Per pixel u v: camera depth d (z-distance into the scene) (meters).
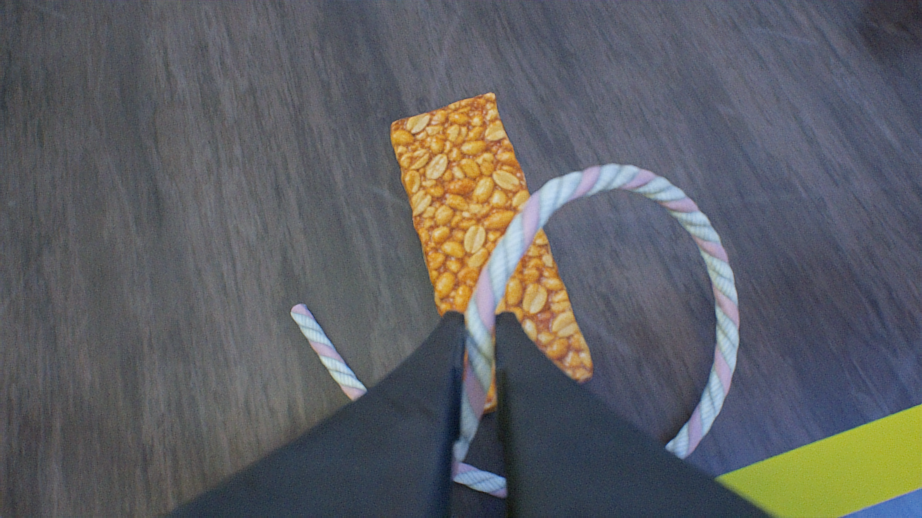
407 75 0.292
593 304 0.240
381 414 0.098
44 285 0.271
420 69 0.293
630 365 0.230
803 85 0.266
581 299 0.241
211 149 0.289
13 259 0.278
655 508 0.074
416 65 0.294
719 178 0.254
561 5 0.298
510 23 0.297
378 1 0.312
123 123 0.301
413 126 0.263
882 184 0.245
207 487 0.230
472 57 0.292
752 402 0.220
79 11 0.333
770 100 0.265
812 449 0.212
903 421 0.212
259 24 0.315
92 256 0.274
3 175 0.297
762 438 0.215
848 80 0.265
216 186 0.281
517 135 0.273
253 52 0.308
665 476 0.081
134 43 0.320
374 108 0.287
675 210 0.184
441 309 0.232
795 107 0.263
